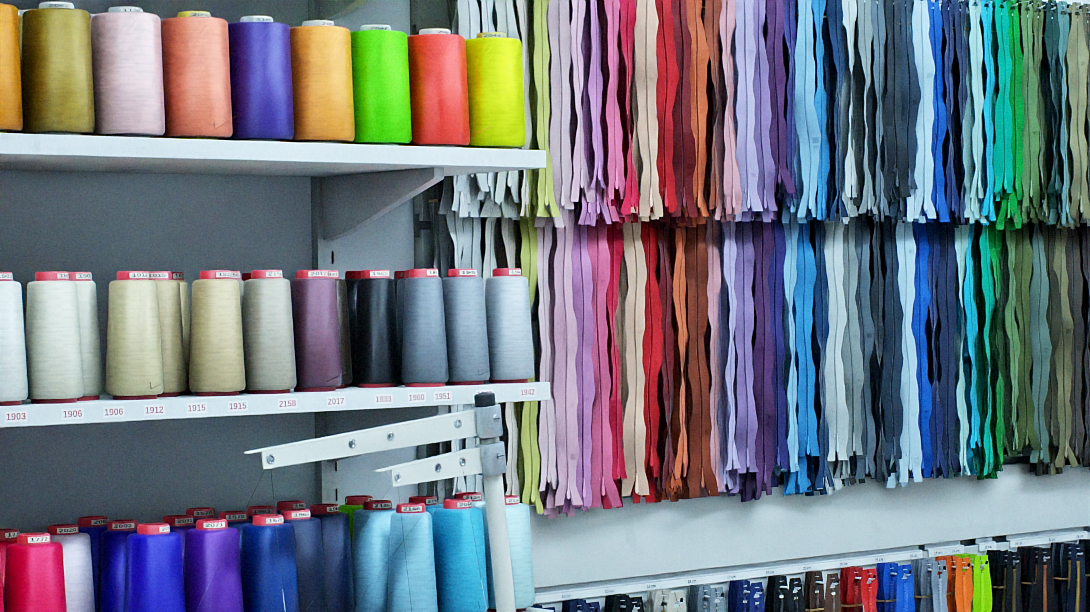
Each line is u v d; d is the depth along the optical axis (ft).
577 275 9.263
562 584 9.323
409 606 7.994
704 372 9.635
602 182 9.193
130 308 7.364
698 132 9.503
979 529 10.825
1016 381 10.837
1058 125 10.944
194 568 7.535
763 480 9.838
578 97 9.104
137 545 7.416
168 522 7.726
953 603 10.567
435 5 8.976
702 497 9.782
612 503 9.314
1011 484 10.964
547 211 9.044
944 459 10.518
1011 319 10.813
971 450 10.699
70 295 7.226
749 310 9.803
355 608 8.162
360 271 8.250
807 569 10.138
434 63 8.093
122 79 7.340
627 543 9.531
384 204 8.383
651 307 9.488
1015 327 10.827
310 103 7.790
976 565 10.581
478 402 7.904
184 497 8.354
